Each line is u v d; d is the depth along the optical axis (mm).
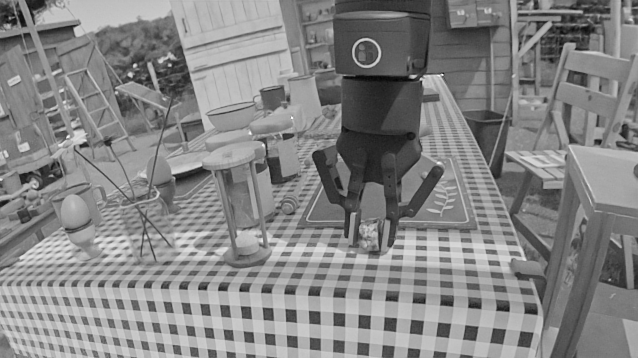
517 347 294
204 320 487
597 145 1304
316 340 417
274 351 454
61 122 7852
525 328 283
